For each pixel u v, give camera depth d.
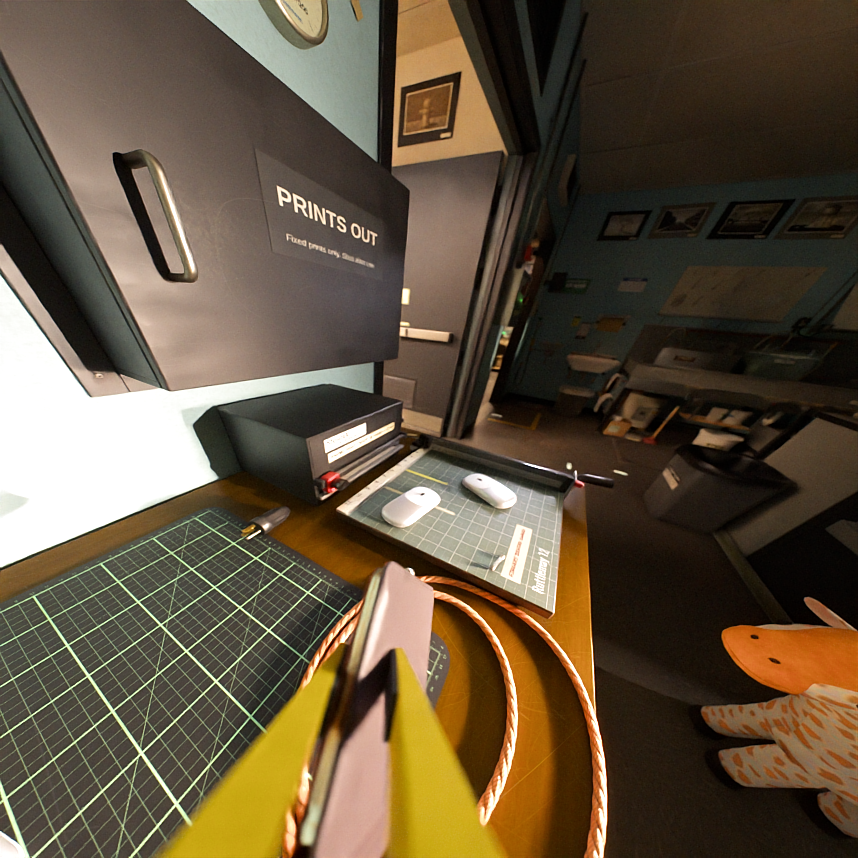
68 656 0.242
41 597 0.285
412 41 1.166
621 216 2.269
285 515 0.408
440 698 0.240
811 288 2.010
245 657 0.253
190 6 0.200
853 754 0.427
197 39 0.209
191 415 0.424
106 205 0.204
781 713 0.520
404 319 1.776
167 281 0.249
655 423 2.906
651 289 2.406
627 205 2.224
